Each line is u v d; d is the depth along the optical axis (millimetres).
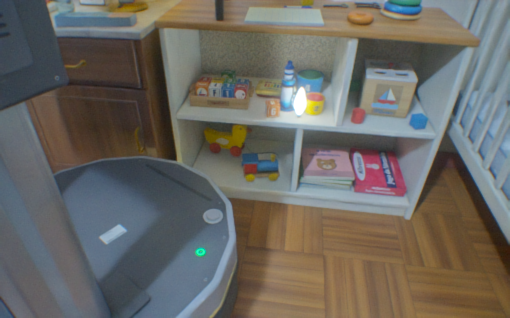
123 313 647
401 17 945
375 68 1065
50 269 473
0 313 647
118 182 960
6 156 373
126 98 1030
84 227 826
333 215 1219
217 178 1268
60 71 367
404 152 1276
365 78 1051
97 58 966
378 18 960
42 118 1118
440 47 1022
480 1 1019
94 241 793
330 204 1234
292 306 943
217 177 1272
